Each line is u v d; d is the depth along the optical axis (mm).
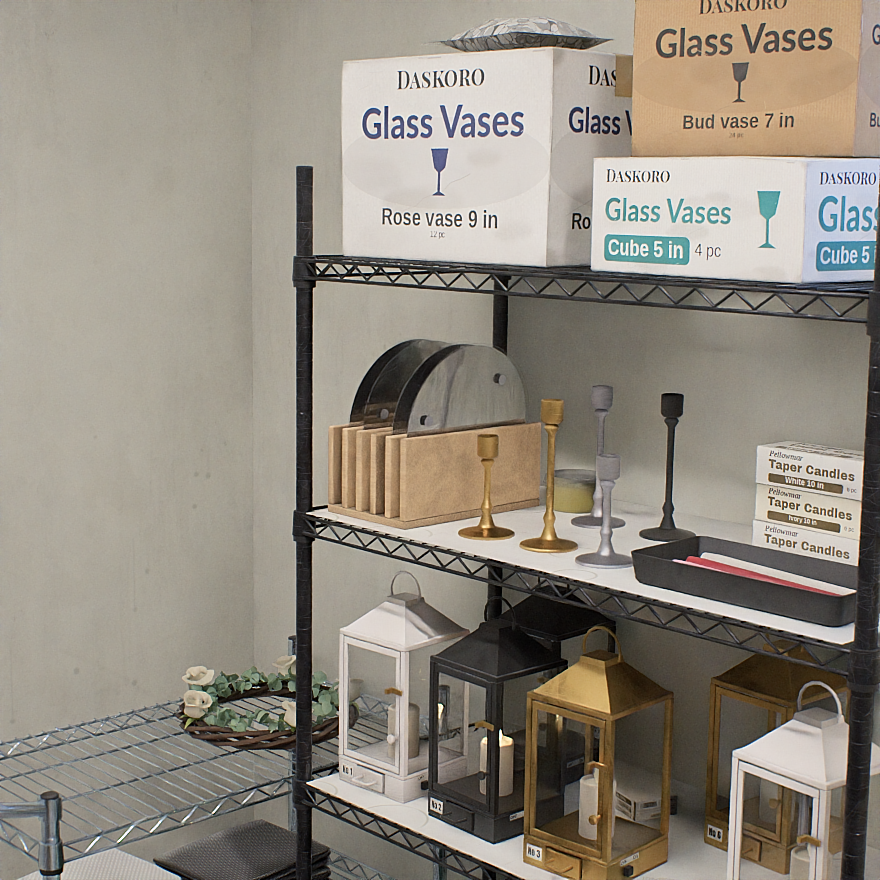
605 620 2488
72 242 2896
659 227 1925
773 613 1840
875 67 1816
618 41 2450
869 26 1794
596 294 2530
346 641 2421
